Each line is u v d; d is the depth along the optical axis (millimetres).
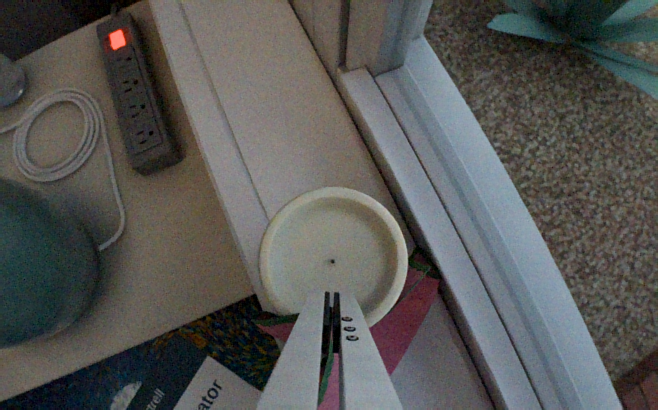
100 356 393
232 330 402
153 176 444
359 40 250
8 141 455
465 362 276
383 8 198
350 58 283
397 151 243
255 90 329
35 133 458
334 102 326
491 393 266
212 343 398
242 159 317
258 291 289
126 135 421
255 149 315
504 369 211
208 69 334
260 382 389
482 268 225
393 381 272
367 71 257
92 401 380
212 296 412
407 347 273
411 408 268
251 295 411
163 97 470
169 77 477
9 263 268
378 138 245
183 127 460
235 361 394
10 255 269
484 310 219
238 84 330
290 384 83
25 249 283
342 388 87
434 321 283
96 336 398
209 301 410
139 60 446
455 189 236
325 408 186
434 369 275
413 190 237
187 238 427
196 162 449
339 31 267
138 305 408
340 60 301
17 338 297
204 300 411
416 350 278
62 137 457
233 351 397
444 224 232
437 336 280
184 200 438
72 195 438
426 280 268
